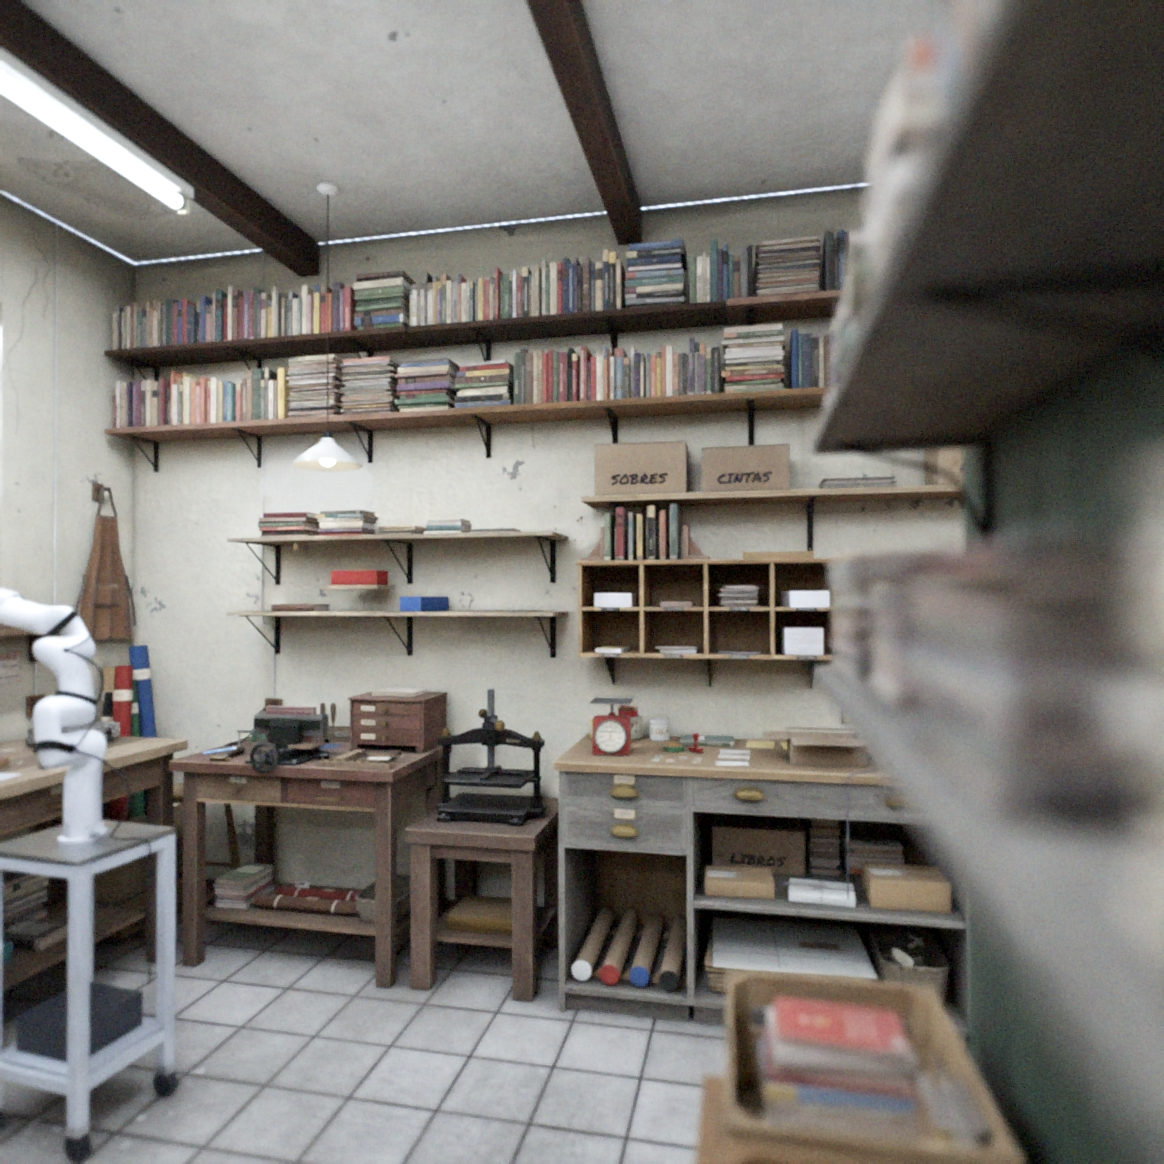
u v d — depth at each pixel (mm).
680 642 3407
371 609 3727
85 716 2325
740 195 3365
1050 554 406
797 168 3154
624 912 3444
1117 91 391
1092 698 401
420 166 3132
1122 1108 808
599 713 3487
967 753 511
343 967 3247
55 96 2388
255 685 3853
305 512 3574
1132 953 268
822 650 3085
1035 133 426
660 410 3340
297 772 3112
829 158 3083
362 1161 2128
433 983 3089
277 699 3811
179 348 3692
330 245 3796
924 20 2346
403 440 3703
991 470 1238
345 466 3386
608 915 3349
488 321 3377
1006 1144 959
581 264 3530
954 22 573
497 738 3233
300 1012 2895
